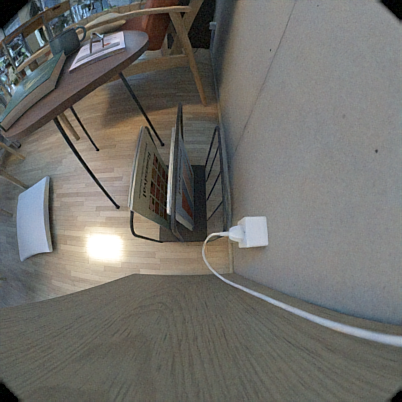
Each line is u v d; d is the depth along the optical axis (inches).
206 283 13.90
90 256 22.35
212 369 2.59
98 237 23.35
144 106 31.37
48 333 2.34
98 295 7.73
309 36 4.25
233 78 19.74
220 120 29.70
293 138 8.46
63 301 5.25
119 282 12.40
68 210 23.93
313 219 7.12
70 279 20.70
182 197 16.21
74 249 22.27
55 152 26.89
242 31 12.71
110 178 26.23
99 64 7.08
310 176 7.28
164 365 2.68
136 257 23.17
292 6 3.74
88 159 26.93
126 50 7.68
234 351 3.35
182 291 10.96
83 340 2.87
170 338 4.17
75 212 23.99
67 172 25.86
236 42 15.73
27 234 18.00
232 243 23.38
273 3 5.06
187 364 2.80
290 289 8.56
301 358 2.35
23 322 2.01
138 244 23.74
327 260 5.86
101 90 32.96
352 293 4.02
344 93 3.97
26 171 24.98
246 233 12.38
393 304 1.99
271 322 4.92
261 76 11.18
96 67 6.96
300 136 7.75
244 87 15.80
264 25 7.82
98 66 6.99
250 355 3.04
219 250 24.51
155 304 7.70
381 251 3.10
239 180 20.27
